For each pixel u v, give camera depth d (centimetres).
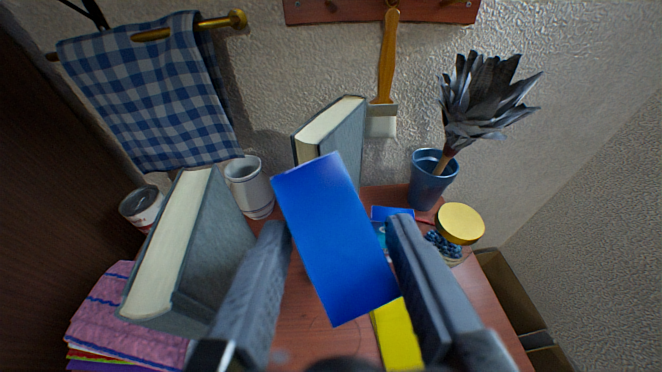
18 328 20.9
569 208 53.8
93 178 33.5
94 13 22.3
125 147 30.6
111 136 36.2
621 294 40.9
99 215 34.2
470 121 15.4
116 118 27.2
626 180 40.0
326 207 8.1
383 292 7.5
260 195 37.2
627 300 39.7
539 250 64.1
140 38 21.4
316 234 7.9
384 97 30.6
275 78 31.9
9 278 20.9
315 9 24.4
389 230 8.7
